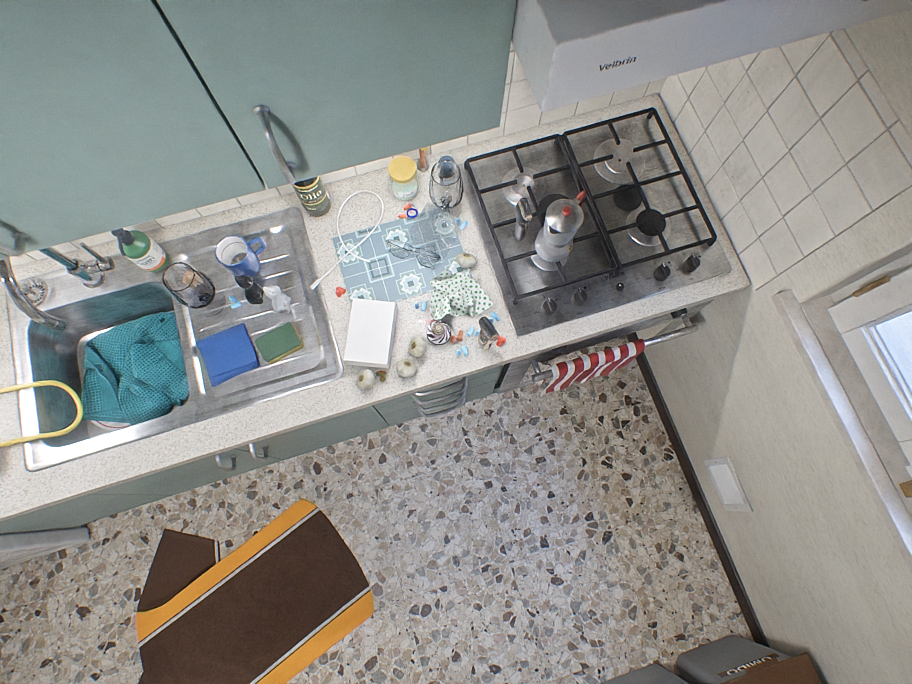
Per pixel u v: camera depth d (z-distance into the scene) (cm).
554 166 151.5
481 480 215.7
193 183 82.9
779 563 172.1
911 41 89.3
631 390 225.9
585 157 152.3
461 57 75.8
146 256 134.6
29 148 68.1
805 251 123.1
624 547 209.8
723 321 162.2
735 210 141.9
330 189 149.6
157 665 197.3
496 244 140.8
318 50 67.4
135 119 68.8
